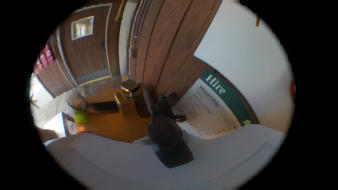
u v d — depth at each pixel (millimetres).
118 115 276
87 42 575
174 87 229
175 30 129
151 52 264
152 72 306
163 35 168
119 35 801
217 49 74
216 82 112
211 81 120
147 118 307
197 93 157
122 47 1070
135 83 345
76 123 165
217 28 50
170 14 99
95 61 1046
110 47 974
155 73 290
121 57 1261
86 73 1089
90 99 271
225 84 99
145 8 130
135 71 512
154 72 293
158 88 323
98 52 931
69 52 409
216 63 87
